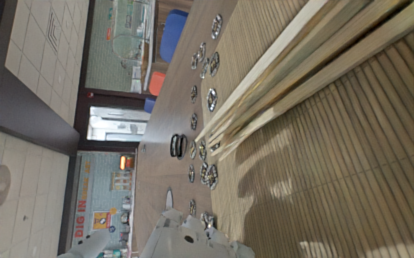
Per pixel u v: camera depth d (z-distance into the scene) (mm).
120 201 6237
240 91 182
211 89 310
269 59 150
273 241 166
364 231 104
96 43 6932
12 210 2883
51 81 3928
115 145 5805
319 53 119
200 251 114
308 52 123
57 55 4134
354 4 97
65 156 5125
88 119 5849
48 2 3557
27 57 2995
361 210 106
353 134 112
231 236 230
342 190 116
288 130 158
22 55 2861
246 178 209
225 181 253
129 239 5533
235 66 249
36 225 3708
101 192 6143
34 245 3685
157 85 1920
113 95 6075
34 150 3421
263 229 178
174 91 630
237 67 244
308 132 140
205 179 318
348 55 106
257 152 194
